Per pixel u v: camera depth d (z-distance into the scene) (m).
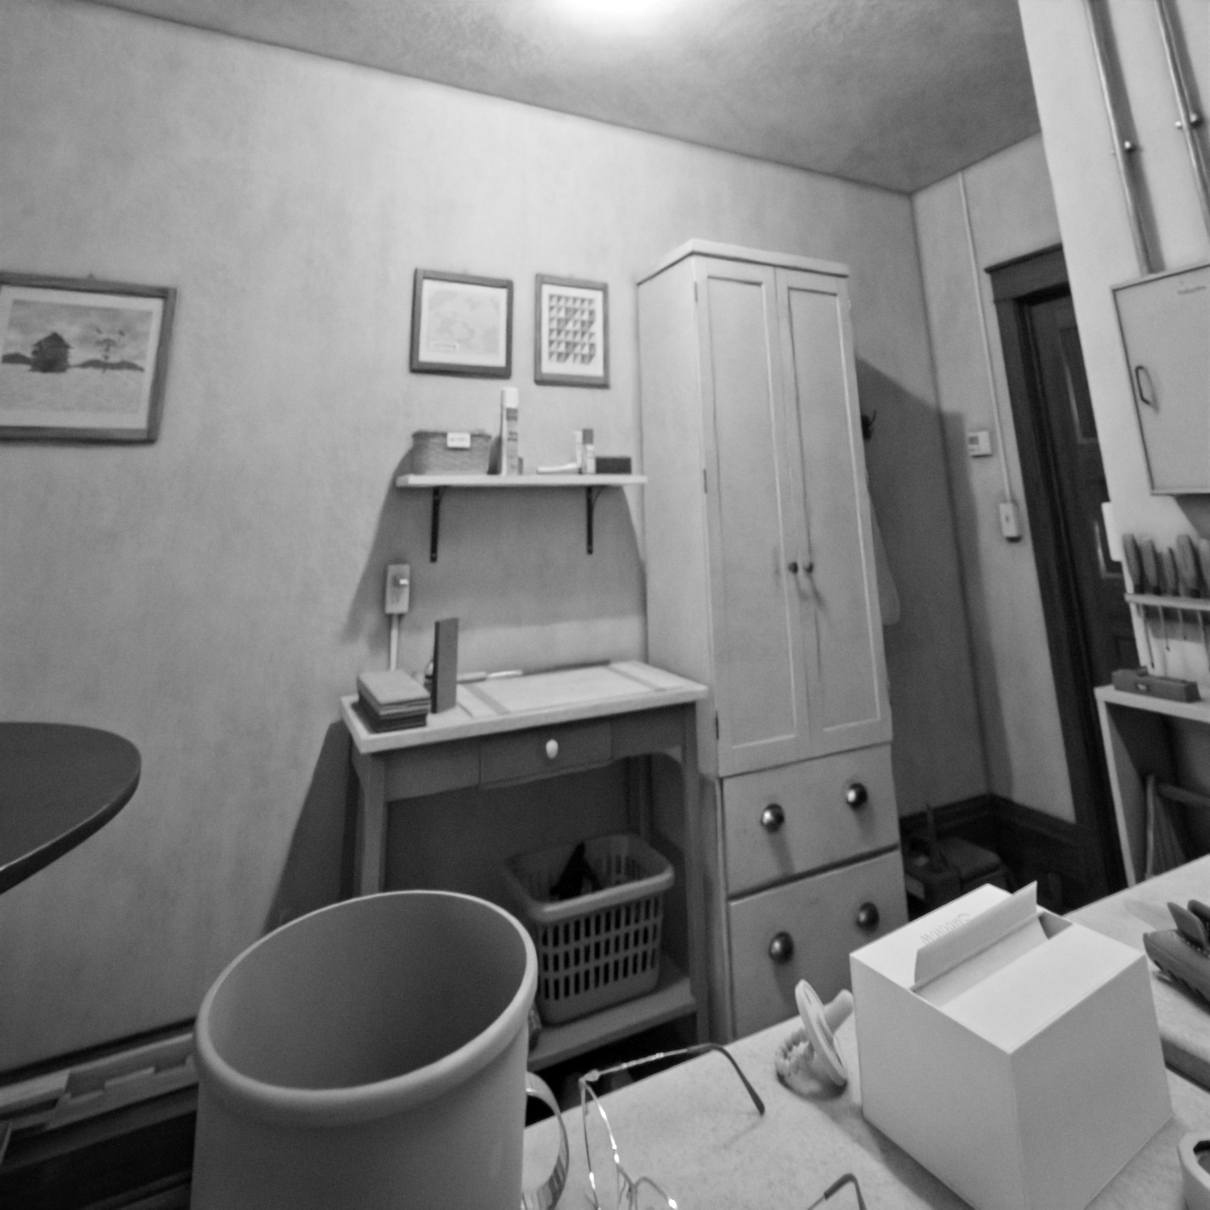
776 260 2.886
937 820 3.167
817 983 2.274
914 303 3.902
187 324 2.339
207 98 2.529
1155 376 1.786
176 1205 1.800
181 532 2.202
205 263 2.404
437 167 2.854
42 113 2.296
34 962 1.849
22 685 1.962
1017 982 0.466
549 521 2.722
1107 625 3.052
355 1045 0.366
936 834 3.144
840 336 2.968
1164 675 1.790
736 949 2.185
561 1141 0.431
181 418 2.271
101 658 2.049
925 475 3.642
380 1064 0.367
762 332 2.793
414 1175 0.258
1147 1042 0.473
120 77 2.421
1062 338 3.348
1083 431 3.228
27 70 2.305
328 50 2.712
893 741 3.181
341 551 2.385
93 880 1.934
